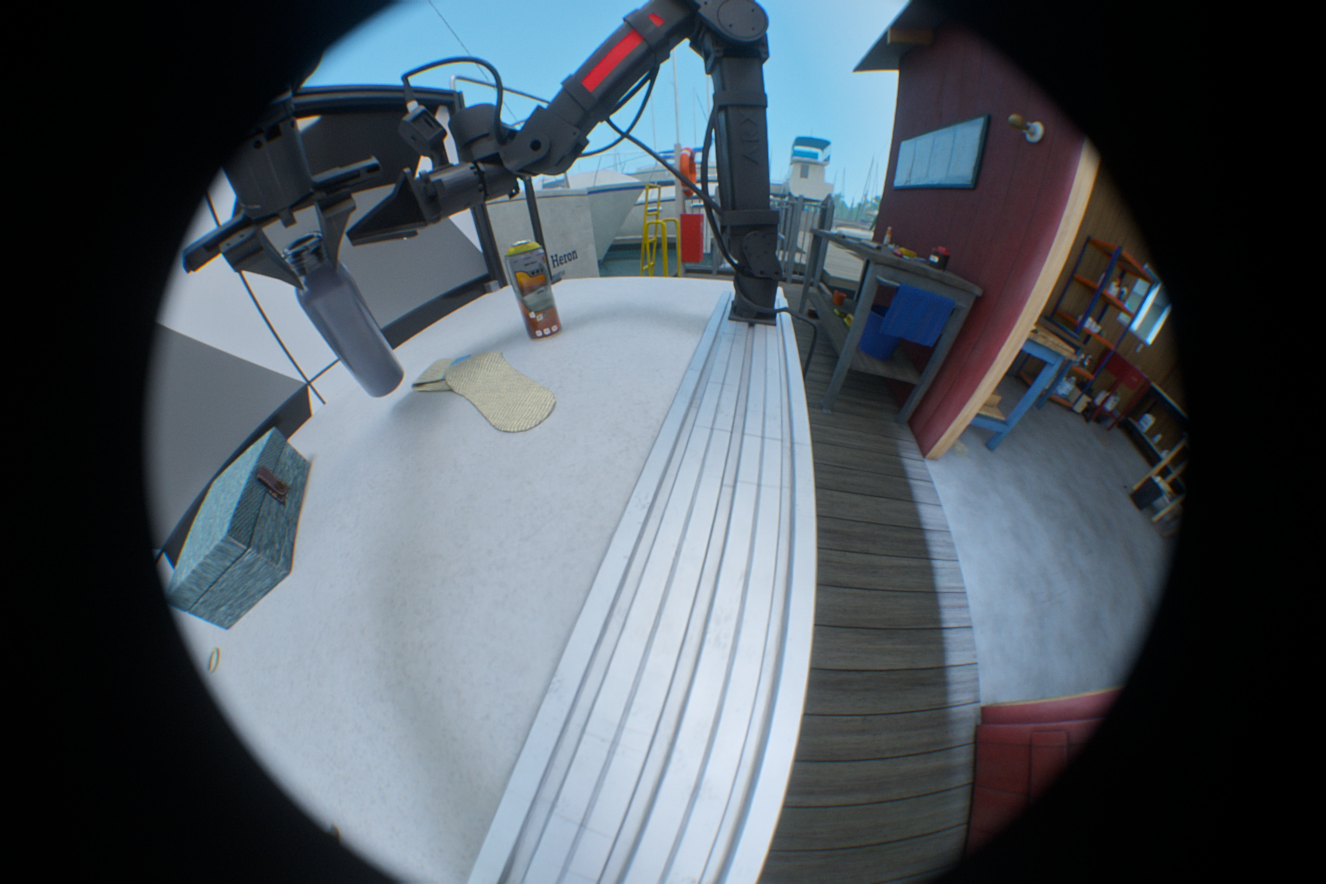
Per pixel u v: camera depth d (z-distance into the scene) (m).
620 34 0.107
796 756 0.455
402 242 0.464
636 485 0.182
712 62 0.138
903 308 0.872
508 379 0.354
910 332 0.922
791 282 3.446
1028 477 0.975
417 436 0.288
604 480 0.235
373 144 0.259
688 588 0.134
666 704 0.099
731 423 0.220
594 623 0.122
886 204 1.430
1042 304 0.463
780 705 0.089
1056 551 0.634
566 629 0.151
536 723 0.085
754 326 0.358
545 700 0.093
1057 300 1.119
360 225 0.132
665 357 0.377
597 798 0.062
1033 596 0.554
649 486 0.181
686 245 2.888
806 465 0.186
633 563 0.151
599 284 0.695
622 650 0.112
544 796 0.063
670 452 0.201
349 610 0.135
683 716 0.090
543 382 0.349
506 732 0.101
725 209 0.249
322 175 0.071
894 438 1.287
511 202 0.919
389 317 0.508
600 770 0.072
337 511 0.204
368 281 0.420
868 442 1.271
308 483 0.232
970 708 0.391
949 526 0.887
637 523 0.162
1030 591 0.574
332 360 0.392
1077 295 0.940
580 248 1.535
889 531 0.923
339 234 0.111
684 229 2.749
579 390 0.331
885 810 0.263
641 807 0.063
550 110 0.163
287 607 0.116
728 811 0.059
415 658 0.123
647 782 0.072
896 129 0.992
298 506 0.198
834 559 0.879
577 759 0.075
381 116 0.228
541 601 0.163
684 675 0.108
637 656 0.110
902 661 0.583
